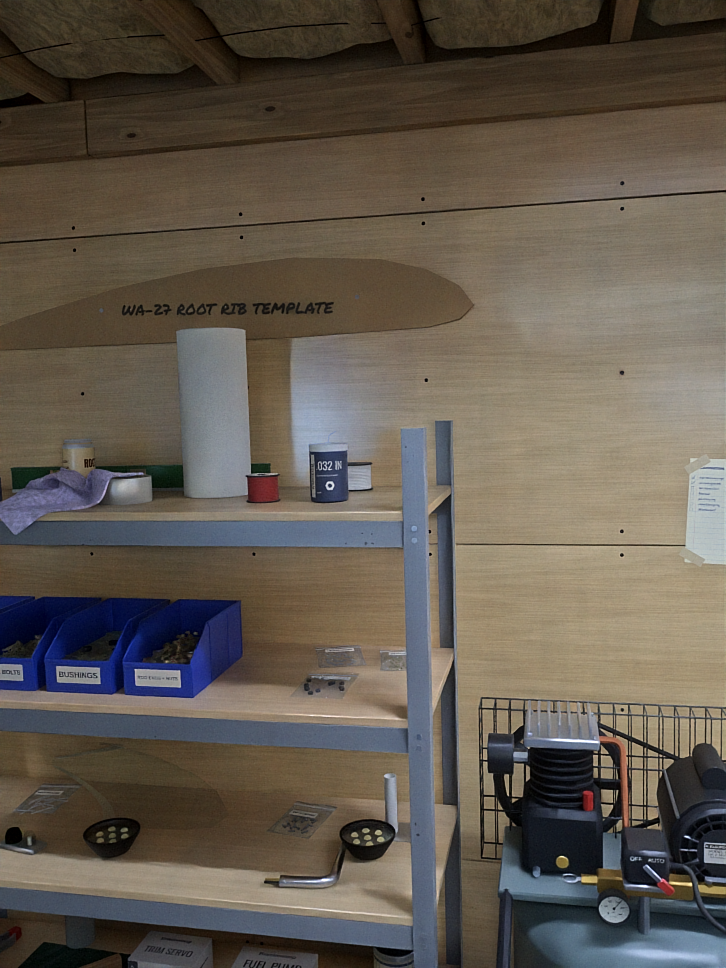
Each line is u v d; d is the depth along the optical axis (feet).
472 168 6.018
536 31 5.361
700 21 5.641
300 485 6.489
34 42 5.675
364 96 5.984
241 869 5.662
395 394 6.279
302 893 5.366
